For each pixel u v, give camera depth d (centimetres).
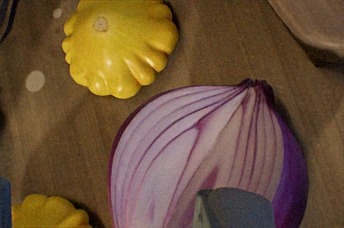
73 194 25.9
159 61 24.4
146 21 24.3
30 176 26.7
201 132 20.2
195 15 26.3
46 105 27.4
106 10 24.2
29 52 28.4
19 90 28.0
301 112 23.8
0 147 27.6
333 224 22.3
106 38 23.9
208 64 25.5
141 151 19.6
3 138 27.7
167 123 19.8
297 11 20.3
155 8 24.7
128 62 24.2
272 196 17.6
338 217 22.3
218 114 20.4
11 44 28.9
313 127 23.5
